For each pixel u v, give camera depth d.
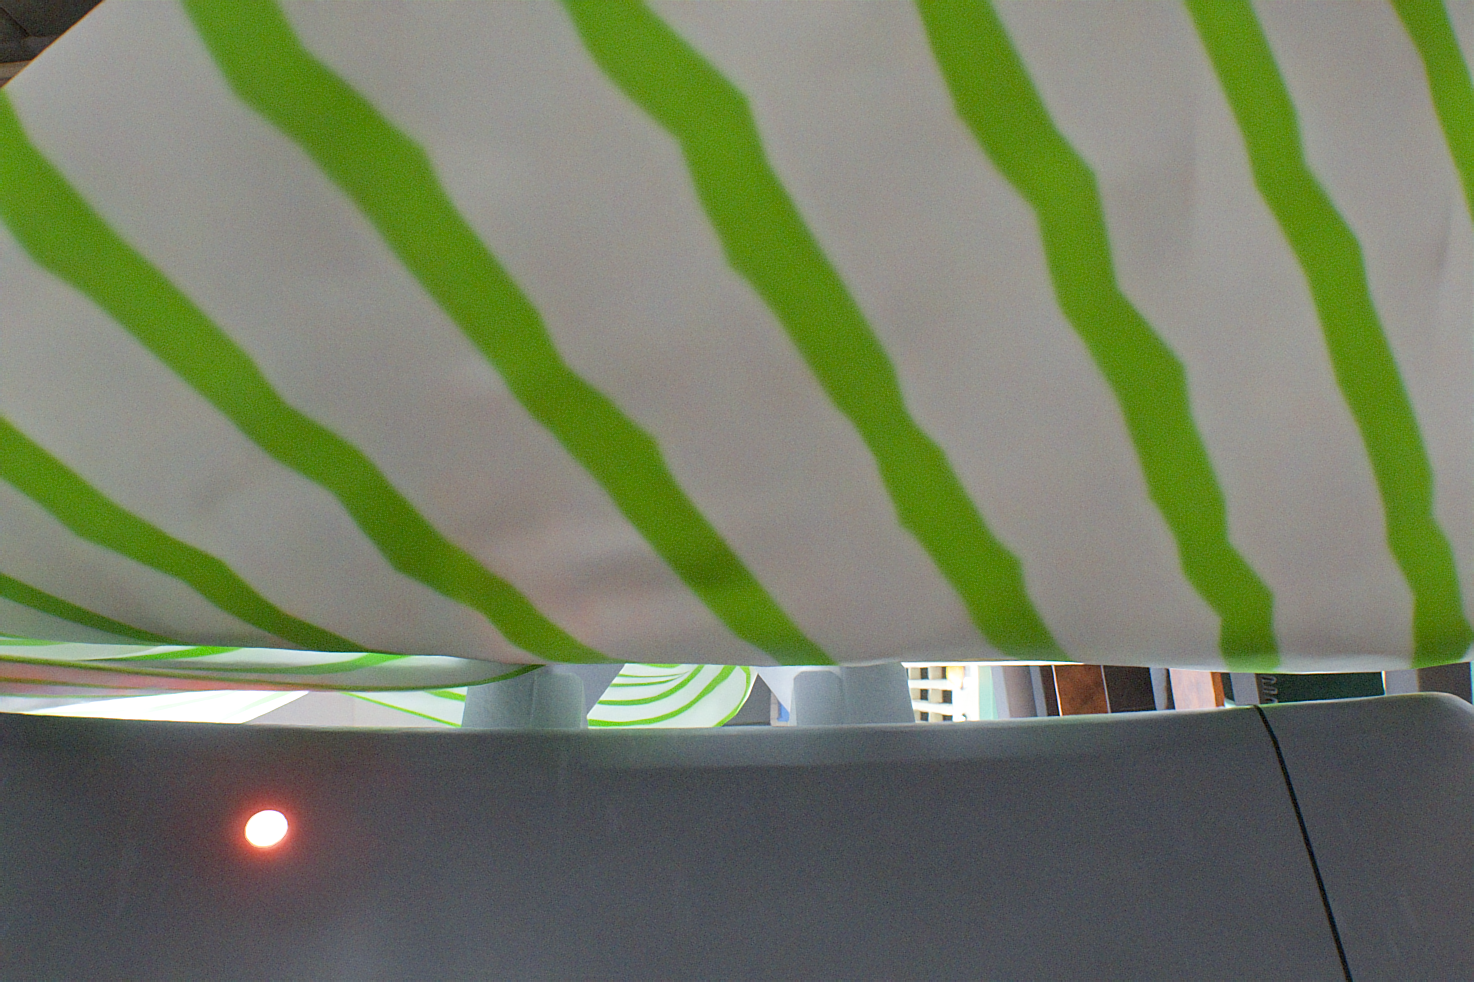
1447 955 0.096
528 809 0.111
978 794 0.112
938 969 0.098
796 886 0.105
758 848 0.108
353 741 0.118
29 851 0.104
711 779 0.114
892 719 0.129
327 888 0.103
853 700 0.132
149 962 0.096
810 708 0.131
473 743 0.118
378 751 0.116
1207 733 0.118
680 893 0.104
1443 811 0.108
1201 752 0.115
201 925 0.100
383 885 0.104
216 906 0.101
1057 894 0.103
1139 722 0.120
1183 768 0.114
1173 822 0.109
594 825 0.110
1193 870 0.105
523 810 0.111
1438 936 0.097
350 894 0.103
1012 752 0.116
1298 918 0.100
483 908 0.102
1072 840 0.108
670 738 0.119
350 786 0.112
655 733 0.120
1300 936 0.098
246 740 0.117
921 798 0.112
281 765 0.114
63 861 0.104
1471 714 0.118
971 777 0.114
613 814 0.111
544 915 0.102
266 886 0.103
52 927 0.098
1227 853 0.106
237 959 0.097
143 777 0.112
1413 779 0.111
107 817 0.108
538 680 0.134
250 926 0.100
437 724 1.065
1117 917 0.101
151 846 0.106
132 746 0.115
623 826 0.110
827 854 0.107
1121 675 0.573
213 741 0.117
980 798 0.112
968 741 0.118
